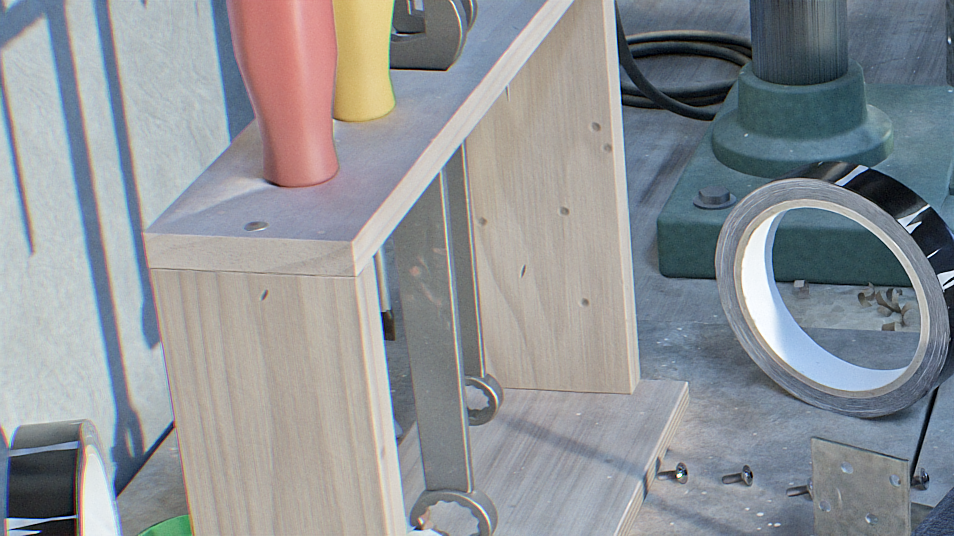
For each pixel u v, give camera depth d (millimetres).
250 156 821
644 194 1415
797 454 1091
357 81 840
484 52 905
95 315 1043
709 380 1153
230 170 811
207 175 808
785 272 1307
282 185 798
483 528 974
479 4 951
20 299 978
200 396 792
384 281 882
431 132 838
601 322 1100
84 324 1033
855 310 1276
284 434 794
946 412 1124
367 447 793
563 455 1067
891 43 1628
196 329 781
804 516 1045
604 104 1055
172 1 1102
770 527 1038
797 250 1300
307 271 767
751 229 1107
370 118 848
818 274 1305
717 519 1043
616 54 1058
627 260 1094
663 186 1425
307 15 772
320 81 785
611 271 1089
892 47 1621
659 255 1312
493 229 1086
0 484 969
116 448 1068
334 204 786
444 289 932
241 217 778
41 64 985
